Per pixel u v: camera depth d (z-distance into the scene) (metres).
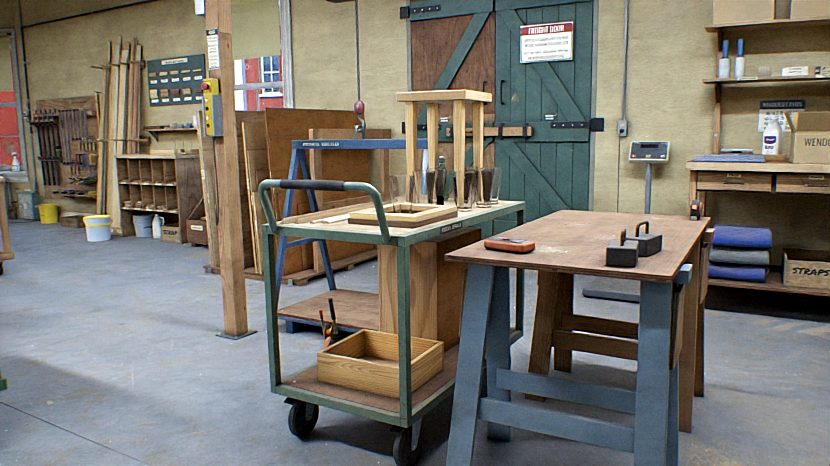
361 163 5.388
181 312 3.845
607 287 4.075
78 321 3.670
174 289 4.427
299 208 4.677
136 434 2.261
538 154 4.784
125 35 7.011
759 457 2.034
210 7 3.107
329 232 1.933
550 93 4.668
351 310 3.466
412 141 2.508
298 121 4.683
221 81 3.144
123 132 6.984
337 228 1.963
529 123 4.762
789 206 3.977
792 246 4.001
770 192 3.397
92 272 5.015
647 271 1.522
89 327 3.552
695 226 2.221
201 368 2.911
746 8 3.680
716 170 3.451
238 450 2.144
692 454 2.067
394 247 2.444
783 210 3.998
